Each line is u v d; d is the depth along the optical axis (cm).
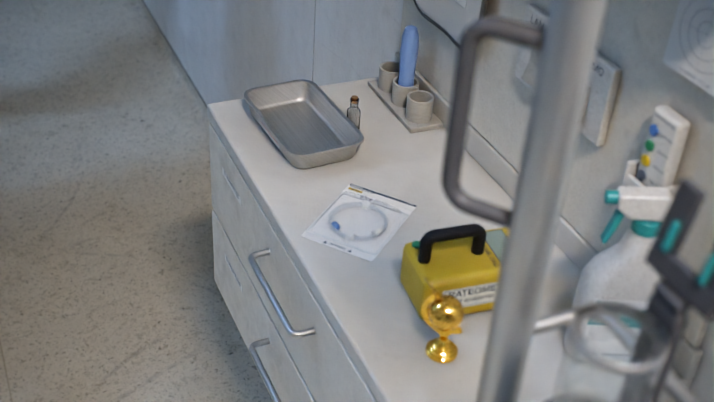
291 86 177.9
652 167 120.6
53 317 261.2
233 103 178.1
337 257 143.0
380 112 178.8
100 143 333.0
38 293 268.6
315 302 139.8
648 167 121.3
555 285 140.9
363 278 139.4
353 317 132.5
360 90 185.2
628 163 123.3
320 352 142.1
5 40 391.1
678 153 117.2
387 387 122.2
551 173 72.0
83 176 316.2
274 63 266.1
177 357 251.8
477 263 131.9
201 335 259.1
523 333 81.6
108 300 268.1
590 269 121.6
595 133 132.1
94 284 273.2
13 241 286.6
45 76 368.9
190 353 253.3
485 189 160.2
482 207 78.2
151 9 404.9
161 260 283.7
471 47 71.1
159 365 249.1
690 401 77.8
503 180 159.5
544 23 138.2
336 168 162.5
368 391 126.2
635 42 123.0
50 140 332.6
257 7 270.4
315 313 140.7
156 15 397.9
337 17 217.6
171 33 378.4
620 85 127.4
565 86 67.7
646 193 114.3
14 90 358.9
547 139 70.4
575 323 69.5
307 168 161.4
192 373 247.5
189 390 242.7
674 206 68.3
